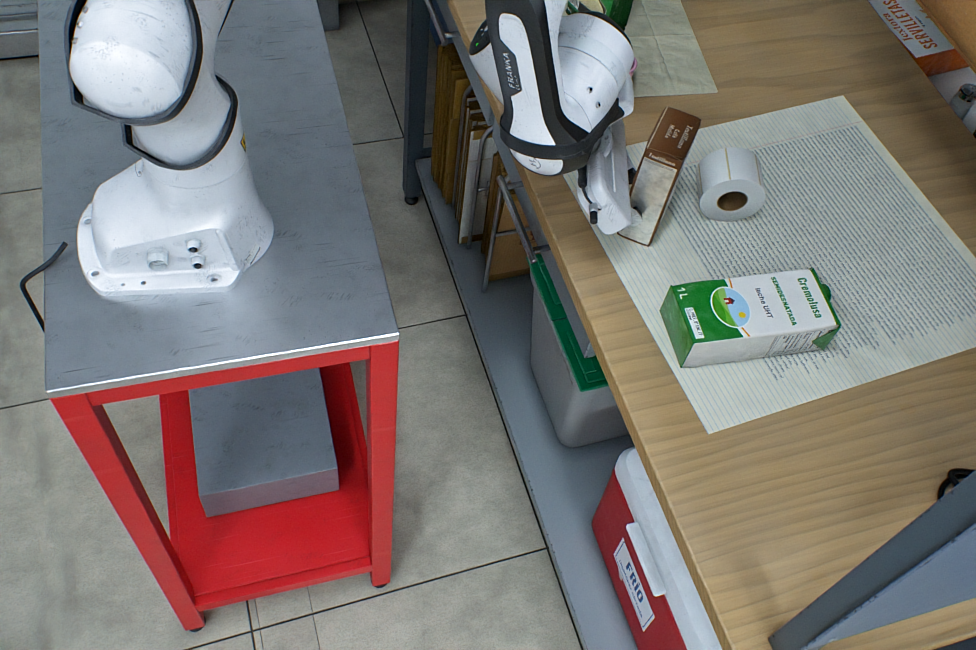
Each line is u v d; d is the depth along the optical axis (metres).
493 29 0.875
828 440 1.131
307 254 1.164
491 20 0.867
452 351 2.199
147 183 1.047
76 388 1.034
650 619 1.583
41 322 1.174
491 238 1.936
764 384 1.165
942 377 1.201
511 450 2.073
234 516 1.769
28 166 2.366
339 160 1.256
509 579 1.912
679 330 1.151
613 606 1.730
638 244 1.270
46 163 1.198
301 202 1.209
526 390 1.964
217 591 1.703
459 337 2.223
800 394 1.163
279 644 1.795
